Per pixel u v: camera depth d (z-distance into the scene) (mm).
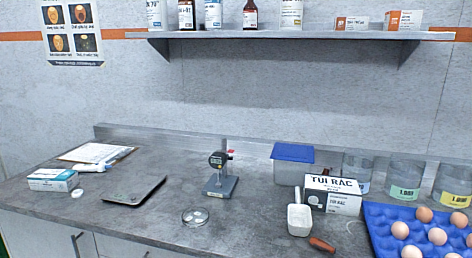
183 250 728
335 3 1030
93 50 1396
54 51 1469
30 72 1570
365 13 1013
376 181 1054
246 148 1267
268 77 1196
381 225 774
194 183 1039
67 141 1669
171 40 1263
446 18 947
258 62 1186
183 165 1186
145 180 1024
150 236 757
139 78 1378
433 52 993
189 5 1057
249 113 1276
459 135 1059
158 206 894
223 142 987
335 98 1146
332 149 1167
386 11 992
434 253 666
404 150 1136
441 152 1098
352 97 1126
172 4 1205
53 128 1667
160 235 761
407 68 1034
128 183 1002
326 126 1196
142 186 982
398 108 1090
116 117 1500
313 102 1177
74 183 1003
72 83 1509
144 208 883
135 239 767
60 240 942
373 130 1145
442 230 694
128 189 962
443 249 680
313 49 1106
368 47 1048
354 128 1165
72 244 929
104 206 891
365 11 1011
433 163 1060
